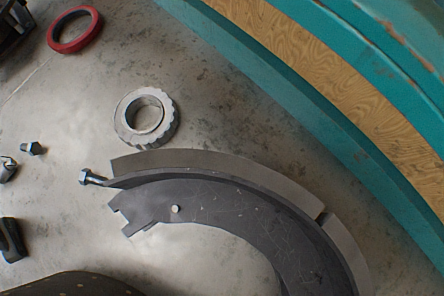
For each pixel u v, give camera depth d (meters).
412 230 0.332
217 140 0.402
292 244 0.239
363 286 0.175
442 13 0.095
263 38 0.329
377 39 0.078
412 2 0.095
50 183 0.372
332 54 0.251
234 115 0.416
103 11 0.498
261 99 0.427
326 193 0.376
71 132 0.402
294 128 0.410
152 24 0.481
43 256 0.330
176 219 0.246
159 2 0.484
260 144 0.400
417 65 0.070
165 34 0.472
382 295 0.317
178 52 0.457
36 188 0.368
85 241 0.344
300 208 0.198
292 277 0.227
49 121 0.409
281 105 0.420
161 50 0.459
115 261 0.337
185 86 0.433
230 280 0.333
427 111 0.079
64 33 0.479
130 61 0.450
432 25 0.090
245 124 0.411
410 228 0.334
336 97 0.299
